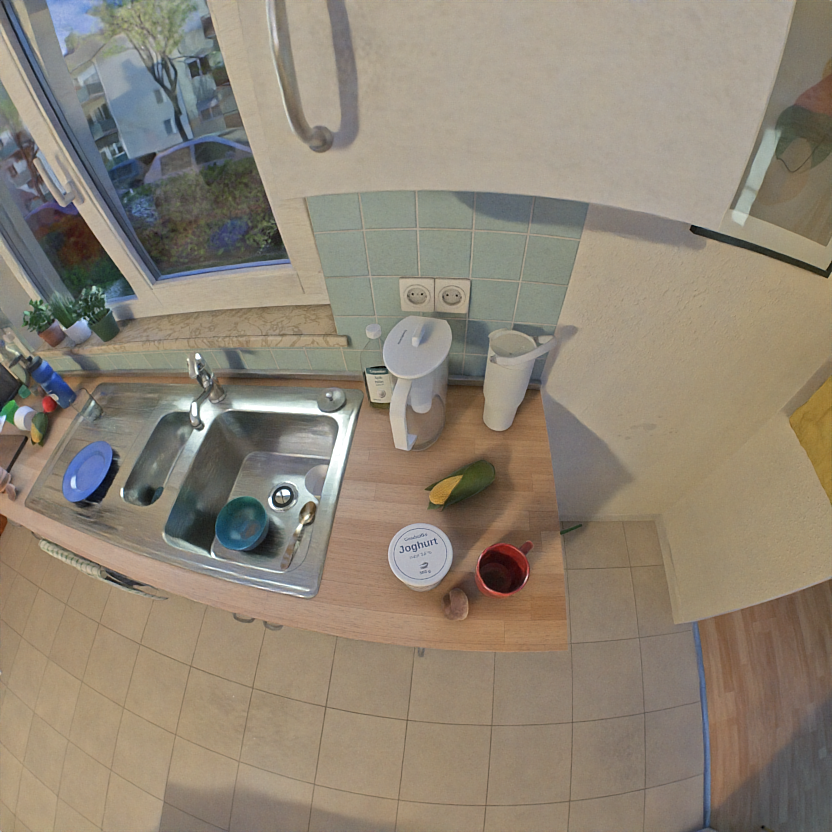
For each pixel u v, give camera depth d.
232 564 0.579
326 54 0.151
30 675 0.912
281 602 0.540
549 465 0.698
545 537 0.602
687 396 0.802
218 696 1.050
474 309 0.688
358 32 0.139
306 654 1.191
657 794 0.718
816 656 0.867
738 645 1.027
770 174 0.335
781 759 0.633
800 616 1.018
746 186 0.367
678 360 0.712
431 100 0.174
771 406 0.775
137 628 1.190
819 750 0.577
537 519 0.626
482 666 1.153
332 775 0.886
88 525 0.612
